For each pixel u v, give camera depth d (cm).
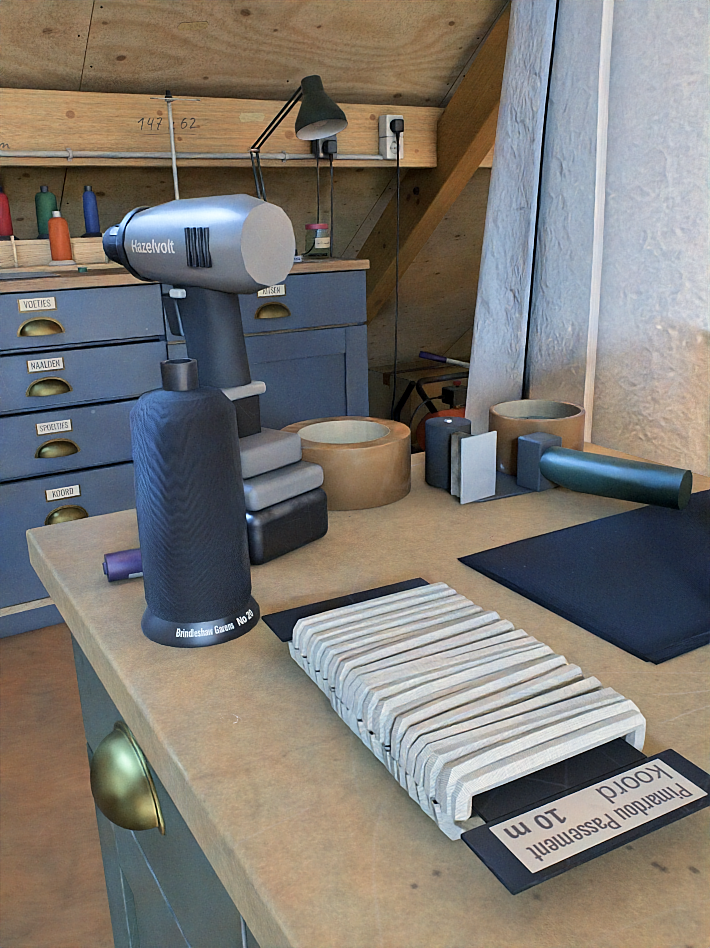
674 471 60.4
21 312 185.9
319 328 227.3
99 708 61.3
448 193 294.7
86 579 54.8
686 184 101.8
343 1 234.3
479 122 268.0
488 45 258.5
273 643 46.0
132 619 49.2
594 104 105.4
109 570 53.3
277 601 51.0
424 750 31.7
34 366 190.2
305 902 28.7
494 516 64.0
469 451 65.0
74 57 221.7
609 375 114.6
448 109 279.8
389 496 67.1
